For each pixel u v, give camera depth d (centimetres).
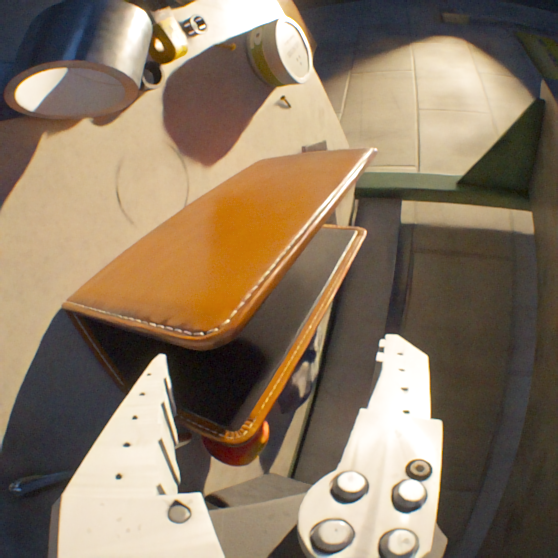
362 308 55.7
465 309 49.5
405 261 57.5
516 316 44.6
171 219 21.8
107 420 18.8
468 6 77.6
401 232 59.8
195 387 18.9
